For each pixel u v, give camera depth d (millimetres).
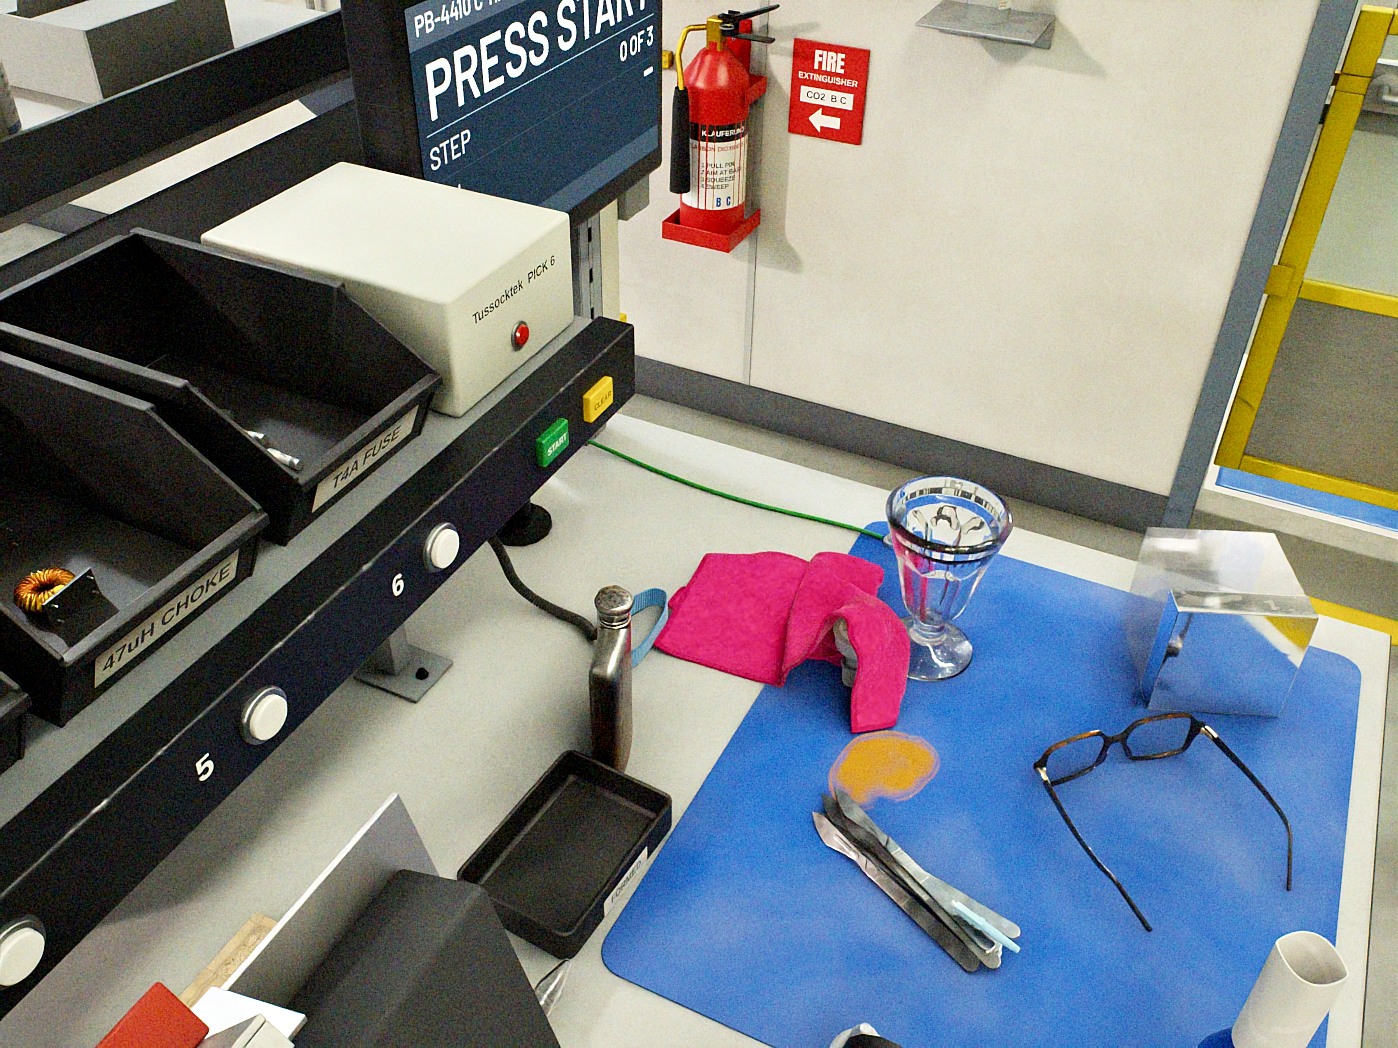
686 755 933
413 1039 444
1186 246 2279
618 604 855
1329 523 2671
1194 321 2347
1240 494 2746
